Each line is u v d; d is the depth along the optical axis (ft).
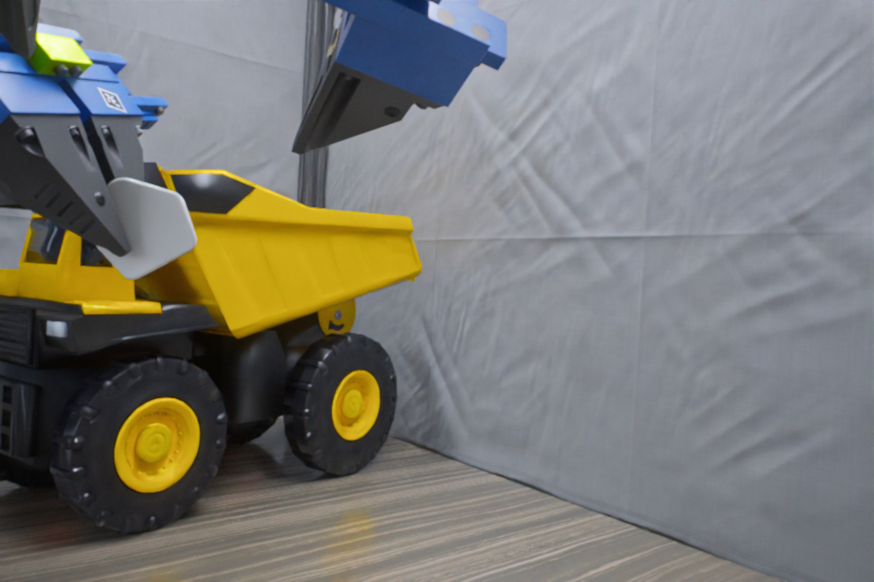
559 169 2.293
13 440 1.620
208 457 1.884
